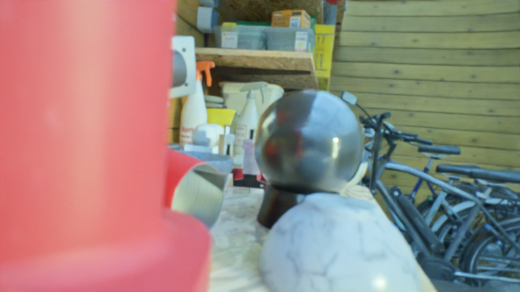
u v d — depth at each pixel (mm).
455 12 2804
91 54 102
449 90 2838
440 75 2846
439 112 2864
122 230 116
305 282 240
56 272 101
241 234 381
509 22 2743
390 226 273
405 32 2891
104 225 110
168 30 130
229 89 1426
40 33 96
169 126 1179
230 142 704
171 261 123
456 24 2807
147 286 105
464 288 528
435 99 2862
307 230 259
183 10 1205
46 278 100
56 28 97
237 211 473
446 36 2824
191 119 1140
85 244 107
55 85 98
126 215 116
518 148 2767
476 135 2816
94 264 107
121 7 107
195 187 409
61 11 97
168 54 132
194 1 1289
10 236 98
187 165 333
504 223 1964
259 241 364
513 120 2764
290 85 1912
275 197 406
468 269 2061
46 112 98
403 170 2028
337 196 309
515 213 2150
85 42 101
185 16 1224
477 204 1986
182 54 447
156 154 128
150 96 121
